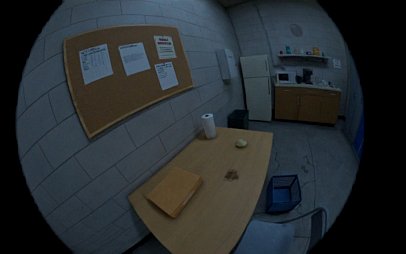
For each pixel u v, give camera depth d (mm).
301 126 1599
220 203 475
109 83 510
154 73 734
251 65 1900
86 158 435
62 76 278
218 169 707
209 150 923
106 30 396
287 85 1580
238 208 413
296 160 1072
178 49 869
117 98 563
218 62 1460
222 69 1475
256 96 2159
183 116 1023
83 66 362
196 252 249
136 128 697
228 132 1086
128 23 505
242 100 2409
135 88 644
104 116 512
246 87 2223
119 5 385
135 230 628
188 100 1055
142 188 687
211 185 604
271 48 1791
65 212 206
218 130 1177
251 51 2178
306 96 1355
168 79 833
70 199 283
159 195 543
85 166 424
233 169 664
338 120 953
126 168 643
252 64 1875
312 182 642
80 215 299
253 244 306
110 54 473
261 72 1832
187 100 1045
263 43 1856
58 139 294
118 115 579
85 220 314
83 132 427
